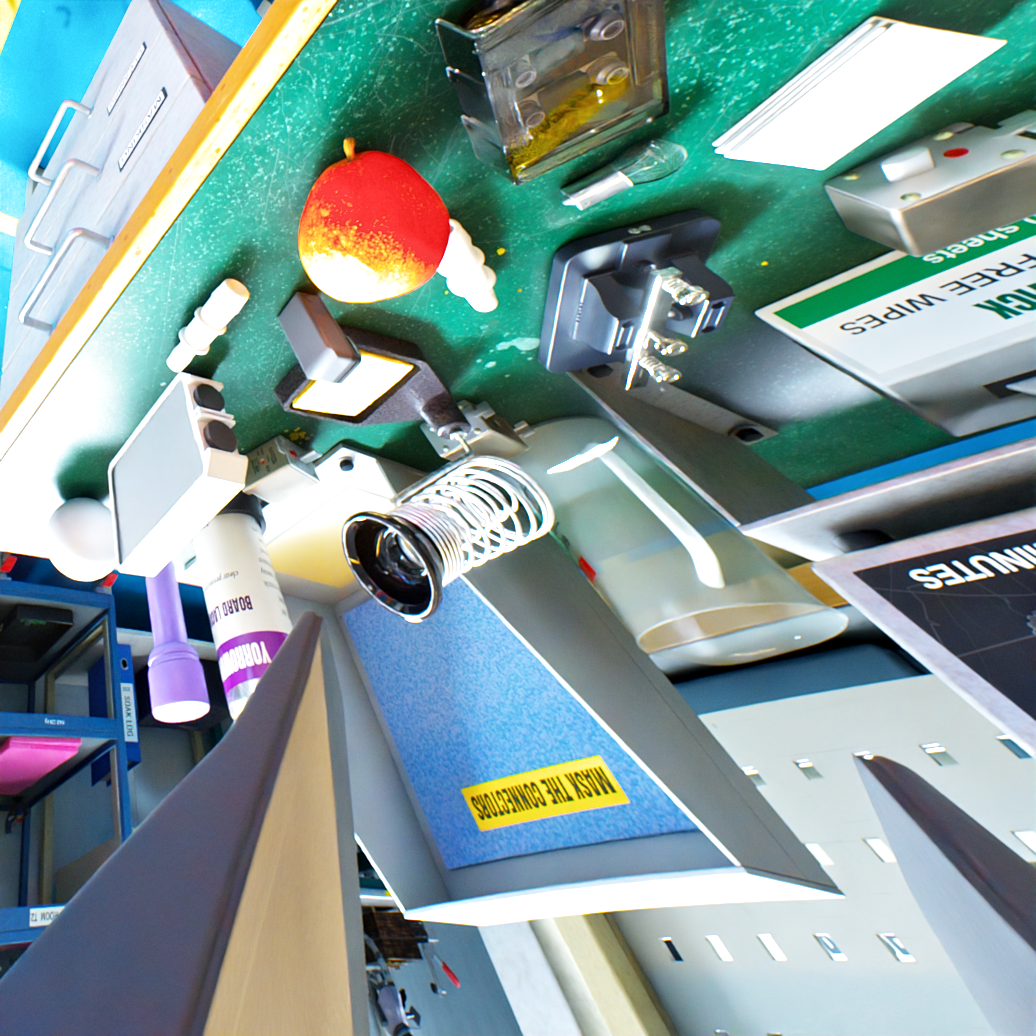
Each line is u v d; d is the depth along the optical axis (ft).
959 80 1.078
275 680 0.252
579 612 1.655
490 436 1.505
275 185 1.075
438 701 1.936
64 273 1.893
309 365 1.156
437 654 1.969
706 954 1.911
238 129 0.994
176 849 0.192
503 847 1.737
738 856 1.316
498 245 1.222
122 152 1.771
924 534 1.122
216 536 1.647
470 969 9.137
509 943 2.129
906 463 6.974
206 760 0.219
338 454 1.667
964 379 1.238
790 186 1.186
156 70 1.747
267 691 0.246
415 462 1.753
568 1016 1.999
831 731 1.822
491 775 1.788
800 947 1.800
